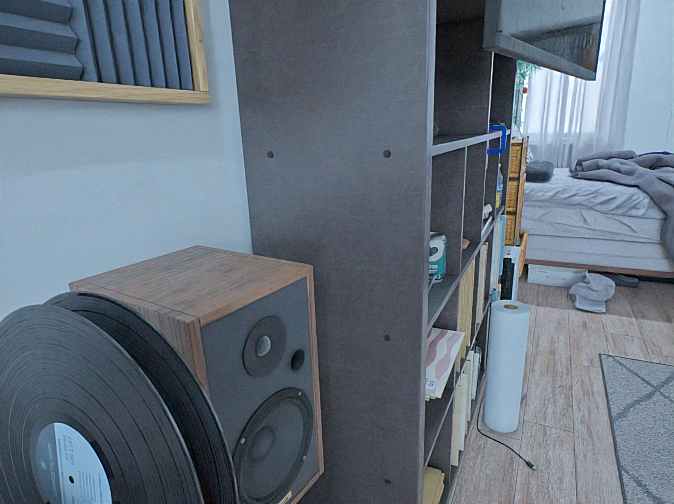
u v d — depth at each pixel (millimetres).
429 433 1080
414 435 883
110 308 354
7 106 519
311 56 755
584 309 2678
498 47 723
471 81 1338
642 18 3607
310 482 685
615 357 2129
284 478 626
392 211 768
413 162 727
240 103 847
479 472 1468
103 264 653
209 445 325
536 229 2903
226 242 899
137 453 315
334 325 896
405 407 873
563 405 1796
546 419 1716
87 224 624
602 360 2110
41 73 516
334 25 722
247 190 899
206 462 330
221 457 321
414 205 747
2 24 469
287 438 639
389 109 720
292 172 838
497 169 1715
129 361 303
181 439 291
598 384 1929
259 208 898
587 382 1946
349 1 700
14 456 398
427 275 805
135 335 345
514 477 1443
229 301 491
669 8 3515
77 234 612
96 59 579
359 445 957
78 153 602
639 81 3730
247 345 518
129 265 640
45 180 566
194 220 812
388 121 727
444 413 1153
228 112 866
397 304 816
